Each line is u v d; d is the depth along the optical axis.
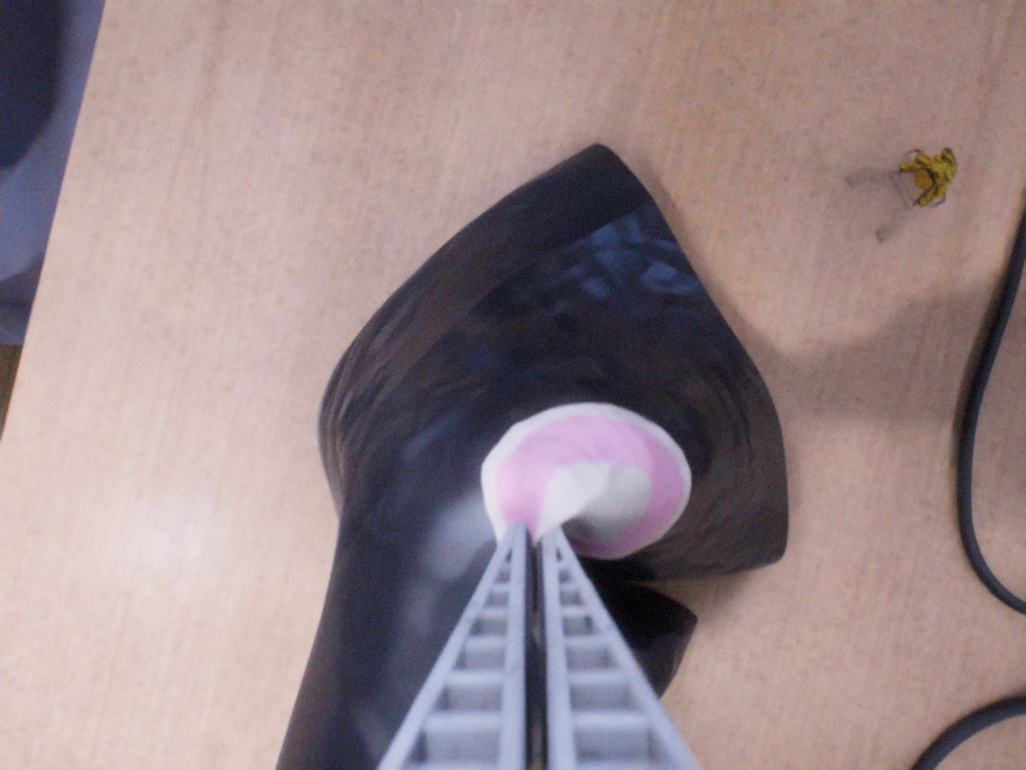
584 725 0.097
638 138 0.303
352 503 0.214
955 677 0.302
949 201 0.300
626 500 0.187
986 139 0.299
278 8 0.305
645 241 0.281
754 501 0.264
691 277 0.287
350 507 0.215
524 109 0.303
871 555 0.302
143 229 0.307
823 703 0.303
